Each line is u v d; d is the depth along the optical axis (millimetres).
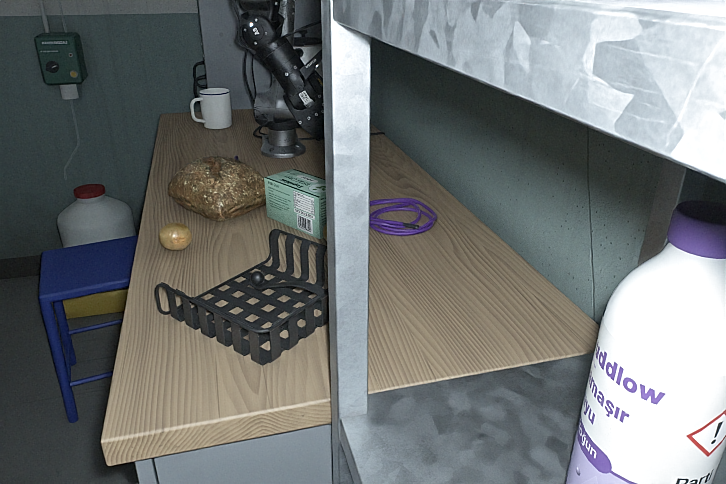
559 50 146
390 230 960
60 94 2309
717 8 121
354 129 422
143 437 550
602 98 133
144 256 878
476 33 189
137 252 890
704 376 316
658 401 332
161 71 2372
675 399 327
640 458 352
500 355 660
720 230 304
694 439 336
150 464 594
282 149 1320
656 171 623
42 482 1567
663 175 549
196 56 2383
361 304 490
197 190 982
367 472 483
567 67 144
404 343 680
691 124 109
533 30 157
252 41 1133
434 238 938
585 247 760
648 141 120
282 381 618
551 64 150
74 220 2199
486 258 876
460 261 867
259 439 616
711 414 328
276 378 622
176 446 565
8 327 2228
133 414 572
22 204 2450
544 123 820
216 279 815
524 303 760
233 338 650
